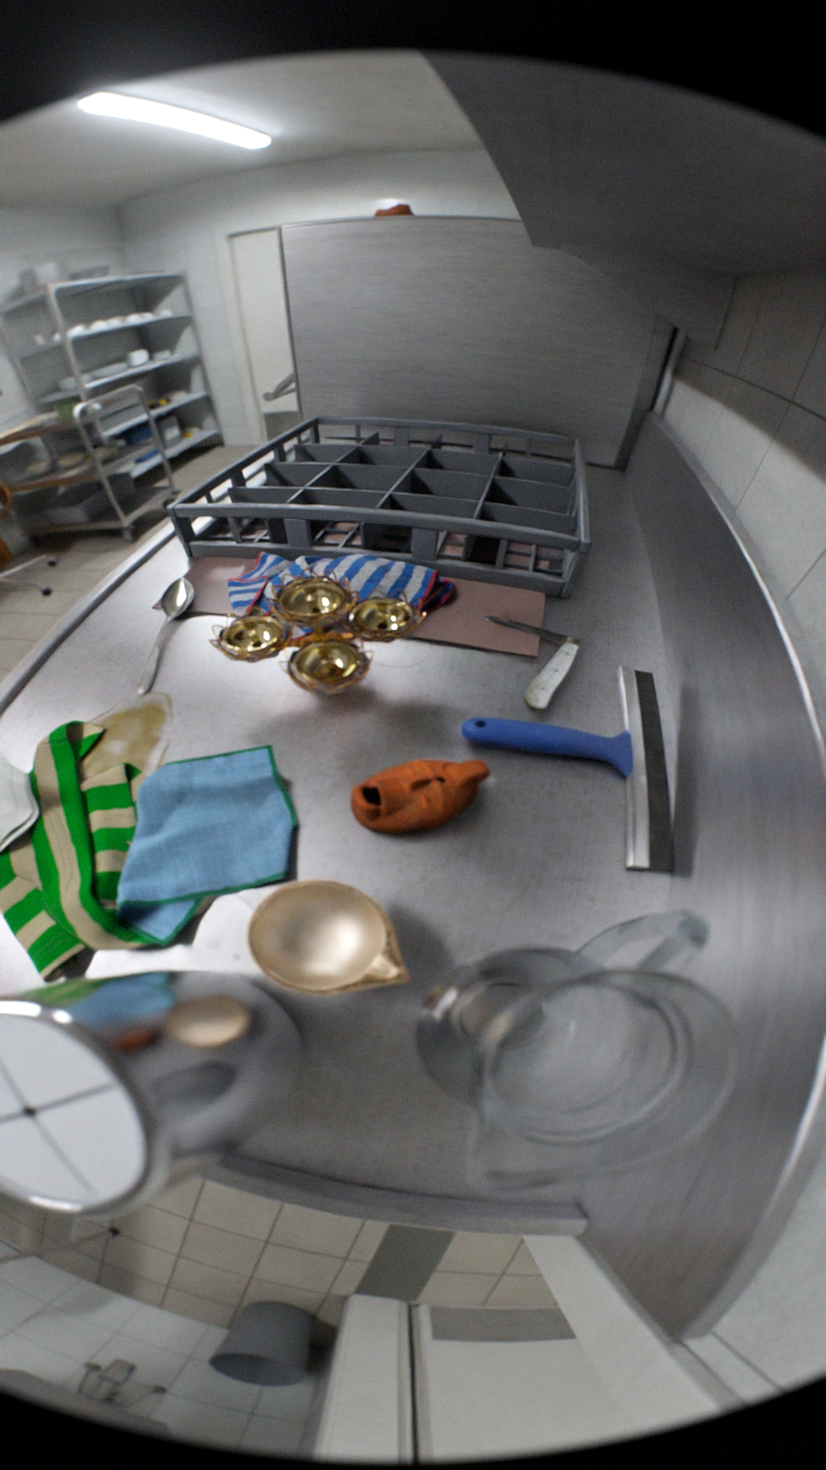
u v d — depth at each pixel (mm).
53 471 1817
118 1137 100
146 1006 161
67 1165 89
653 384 609
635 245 217
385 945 279
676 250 196
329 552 538
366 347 632
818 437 224
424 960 313
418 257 411
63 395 1628
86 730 418
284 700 440
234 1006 216
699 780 343
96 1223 565
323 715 430
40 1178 83
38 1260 403
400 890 342
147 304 1693
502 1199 202
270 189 810
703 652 381
